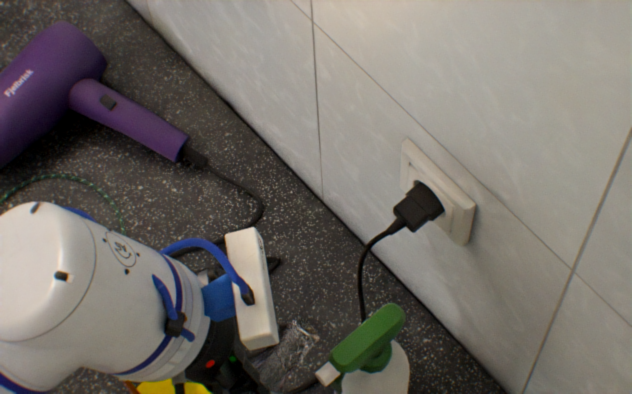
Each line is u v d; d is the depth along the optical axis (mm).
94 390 1316
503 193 983
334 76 1116
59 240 872
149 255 953
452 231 1099
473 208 1047
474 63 877
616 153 799
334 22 1034
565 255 966
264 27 1182
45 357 901
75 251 869
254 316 966
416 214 1075
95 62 1412
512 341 1195
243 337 961
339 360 1092
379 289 1354
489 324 1217
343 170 1271
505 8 792
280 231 1385
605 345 1018
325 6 1028
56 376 922
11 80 1380
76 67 1396
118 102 1398
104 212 1399
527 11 773
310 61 1141
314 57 1126
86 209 1401
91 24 1501
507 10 792
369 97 1081
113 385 1318
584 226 906
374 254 1376
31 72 1381
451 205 1058
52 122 1403
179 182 1412
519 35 800
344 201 1337
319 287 1356
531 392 1249
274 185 1408
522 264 1048
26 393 920
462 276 1189
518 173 937
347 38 1034
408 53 956
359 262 1076
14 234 895
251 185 1408
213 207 1398
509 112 883
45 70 1383
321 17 1050
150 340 942
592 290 968
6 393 912
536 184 924
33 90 1378
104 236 909
